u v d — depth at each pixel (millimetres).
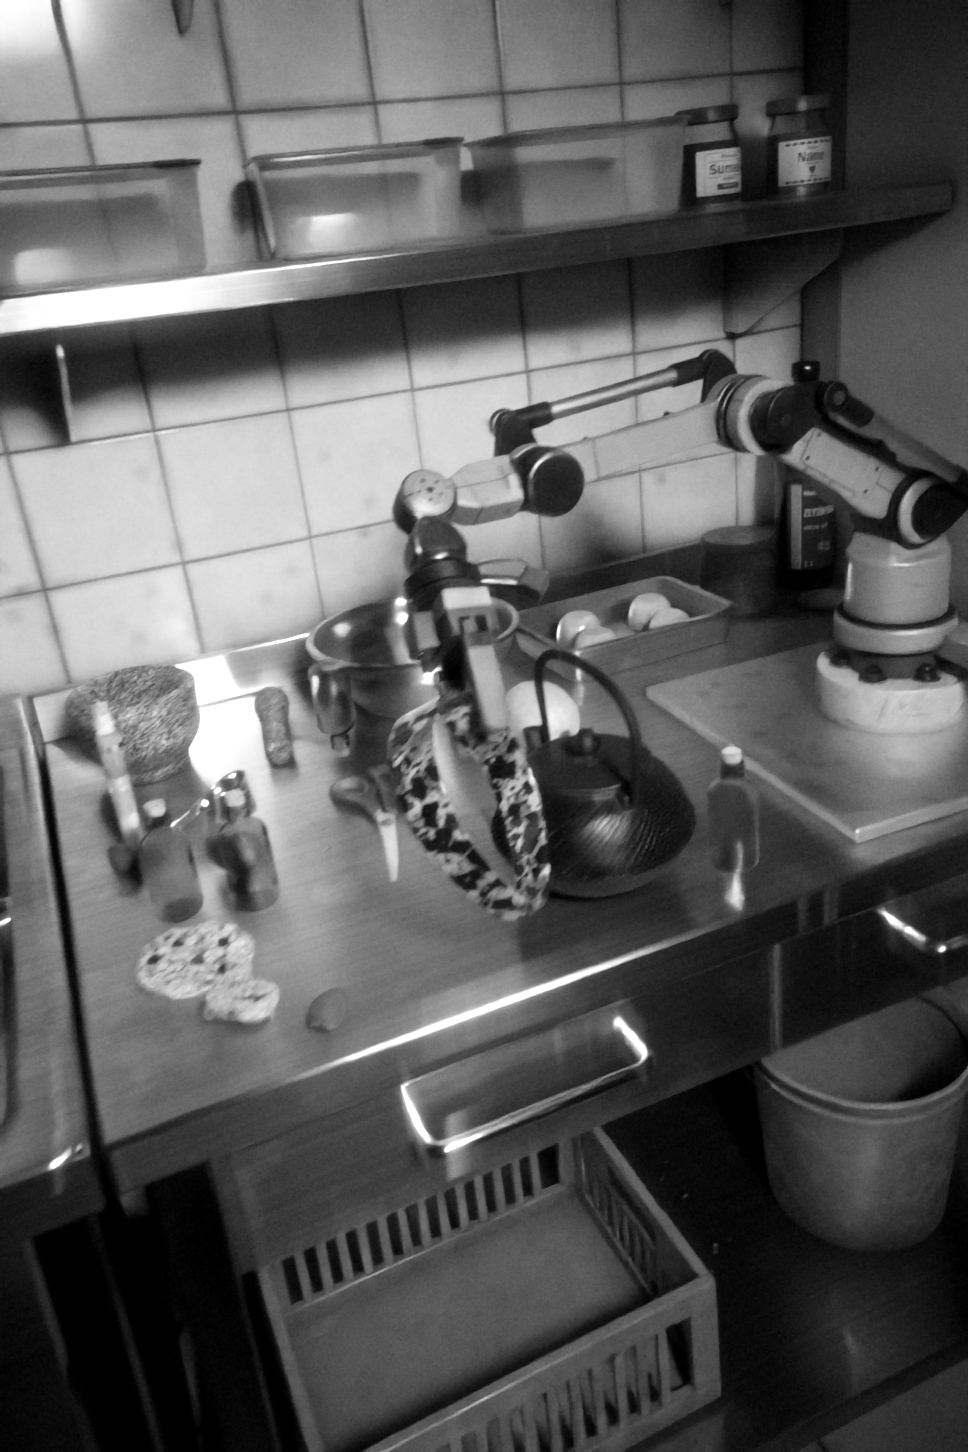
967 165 1223
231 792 912
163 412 1250
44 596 1263
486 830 1016
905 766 1017
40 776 1215
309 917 917
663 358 1469
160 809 904
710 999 918
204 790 1147
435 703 745
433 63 1248
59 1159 700
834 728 1100
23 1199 696
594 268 1393
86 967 885
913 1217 1302
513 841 804
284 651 1372
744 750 1077
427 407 1365
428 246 1091
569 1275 1322
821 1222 1328
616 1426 1137
